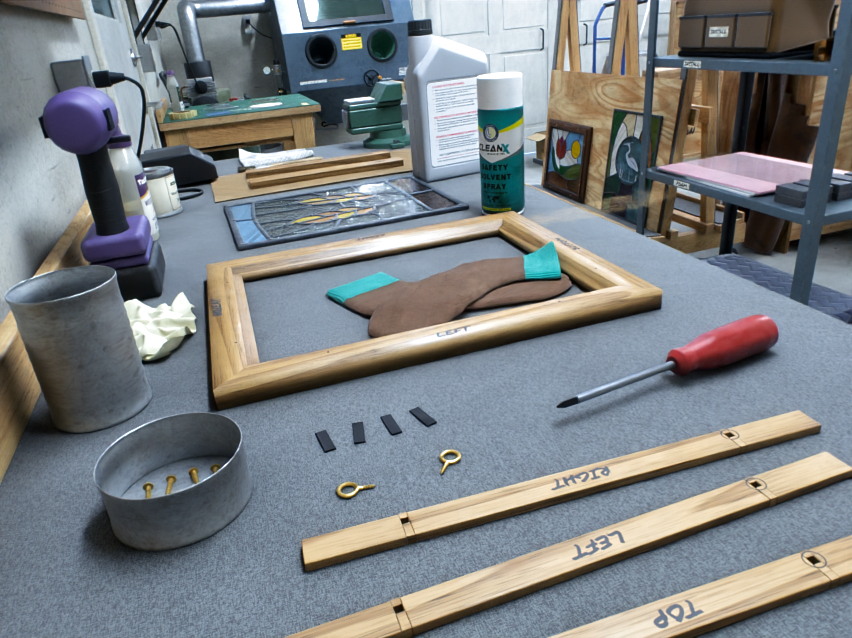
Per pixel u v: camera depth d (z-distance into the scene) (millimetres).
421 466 415
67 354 460
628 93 2807
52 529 391
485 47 5166
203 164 1271
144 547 366
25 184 744
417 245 801
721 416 437
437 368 530
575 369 510
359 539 353
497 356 540
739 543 335
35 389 538
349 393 506
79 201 996
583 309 569
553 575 319
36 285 495
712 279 647
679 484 379
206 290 743
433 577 332
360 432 453
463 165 1152
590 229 824
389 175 1221
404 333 552
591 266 656
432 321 593
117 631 318
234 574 345
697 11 2127
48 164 862
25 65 852
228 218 1007
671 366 472
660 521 346
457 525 359
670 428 429
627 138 2844
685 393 466
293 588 333
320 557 343
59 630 322
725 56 2055
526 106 5464
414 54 1061
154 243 797
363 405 488
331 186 1179
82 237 816
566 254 694
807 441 405
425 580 331
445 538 356
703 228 2763
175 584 343
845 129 2853
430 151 1115
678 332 551
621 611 304
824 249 3035
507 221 822
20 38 856
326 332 612
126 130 1713
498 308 628
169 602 332
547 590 318
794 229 2986
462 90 1101
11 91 766
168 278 792
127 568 356
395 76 4246
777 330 497
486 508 366
